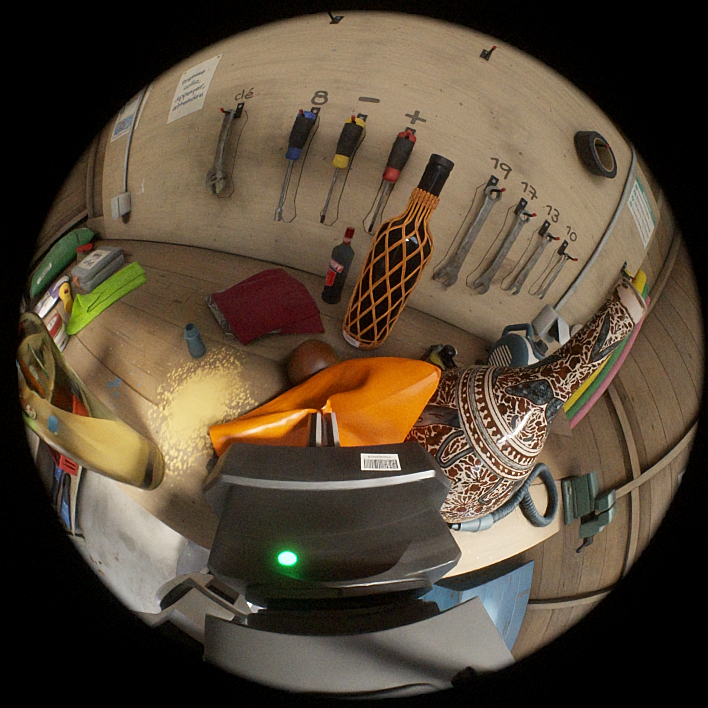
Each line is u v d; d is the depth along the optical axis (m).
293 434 0.152
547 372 0.111
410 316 0.477
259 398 0.248
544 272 0.355
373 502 0.065
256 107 0.170
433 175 0.170
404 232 0.214
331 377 0.191
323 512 0.059
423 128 0.210
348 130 0.206
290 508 0.058
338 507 0.061
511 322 0.479
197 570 0.321
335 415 0.149
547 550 0.396
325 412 0.154
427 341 0.436
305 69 0.108
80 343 0.139
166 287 0.302
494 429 0.126
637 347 0.328
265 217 0.371
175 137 0.162
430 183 0.178
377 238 0.240
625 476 0.226
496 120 0.151
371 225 0.333
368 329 0.320
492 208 0.296
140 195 0.255
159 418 0.175
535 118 0.103
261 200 0.341
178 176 0.256
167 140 0.157
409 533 0.051
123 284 0.253
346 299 0.441
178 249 0.393
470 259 0.388
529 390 0.119
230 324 0.284
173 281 0.319
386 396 0.144
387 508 0.062
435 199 0.191
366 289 0.281
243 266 0.415
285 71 0.104
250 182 0.307
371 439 0.164
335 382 0.188
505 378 0.141
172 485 0.138
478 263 0.390
